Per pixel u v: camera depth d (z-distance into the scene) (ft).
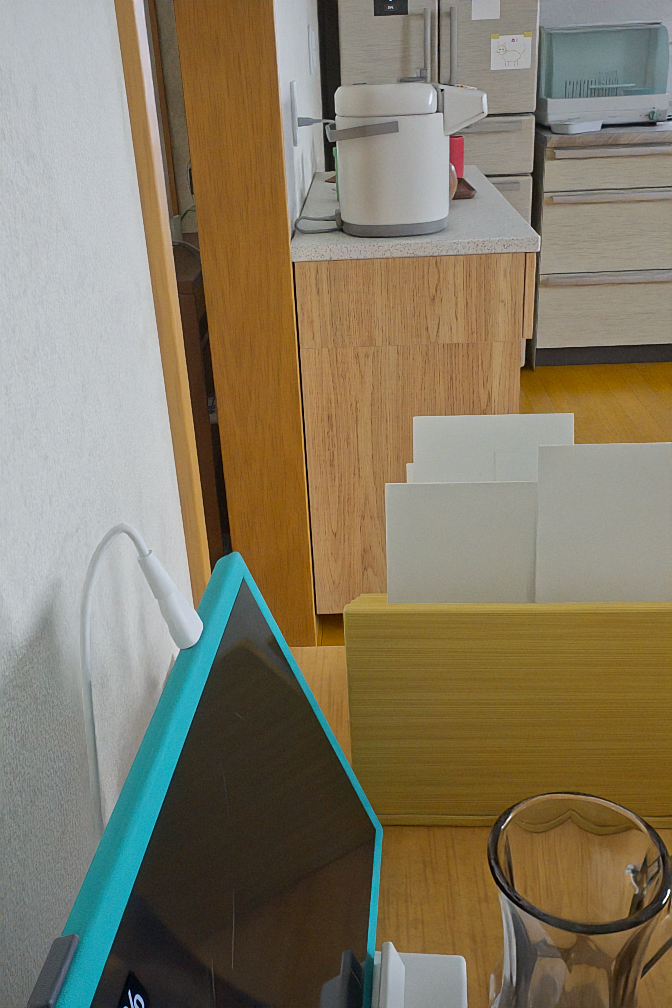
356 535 6.424
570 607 1.440
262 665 1.321
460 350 5.837
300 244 5.627
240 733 1.183
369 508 6.332
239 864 1.070
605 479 1.520
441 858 1.582
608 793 1.587
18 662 1.243
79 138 1.578
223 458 5.841
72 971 0.756
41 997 0.732
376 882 1.470
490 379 5.914
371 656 1.494
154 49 12.290
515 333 5.781
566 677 1.489
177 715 1.046
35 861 1.282
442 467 1.763
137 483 1.893
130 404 1.857
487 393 5.955
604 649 1.462
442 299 5.701
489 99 10.380
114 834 0.891
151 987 0.841
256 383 5.621
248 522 6.032
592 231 11.208
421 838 1.623
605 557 1.553
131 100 1.903
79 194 1.569
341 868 1.355
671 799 1.585
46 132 1.415
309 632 6.389
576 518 1.540
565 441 1.744
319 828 1.326
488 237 5.551
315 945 1.191
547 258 11.360
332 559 6.511
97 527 1.613
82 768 1.494
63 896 1.388
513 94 10.352
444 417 1.758
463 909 1.487
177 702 1.062
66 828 1.410
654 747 1.539
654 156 10.824
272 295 5.387
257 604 1.377
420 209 5.607
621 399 10.954
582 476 1.521
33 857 1.275
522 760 1.568
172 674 1.122
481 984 1.368
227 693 1.185
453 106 5.449
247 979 1.004
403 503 1.559
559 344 11.821
